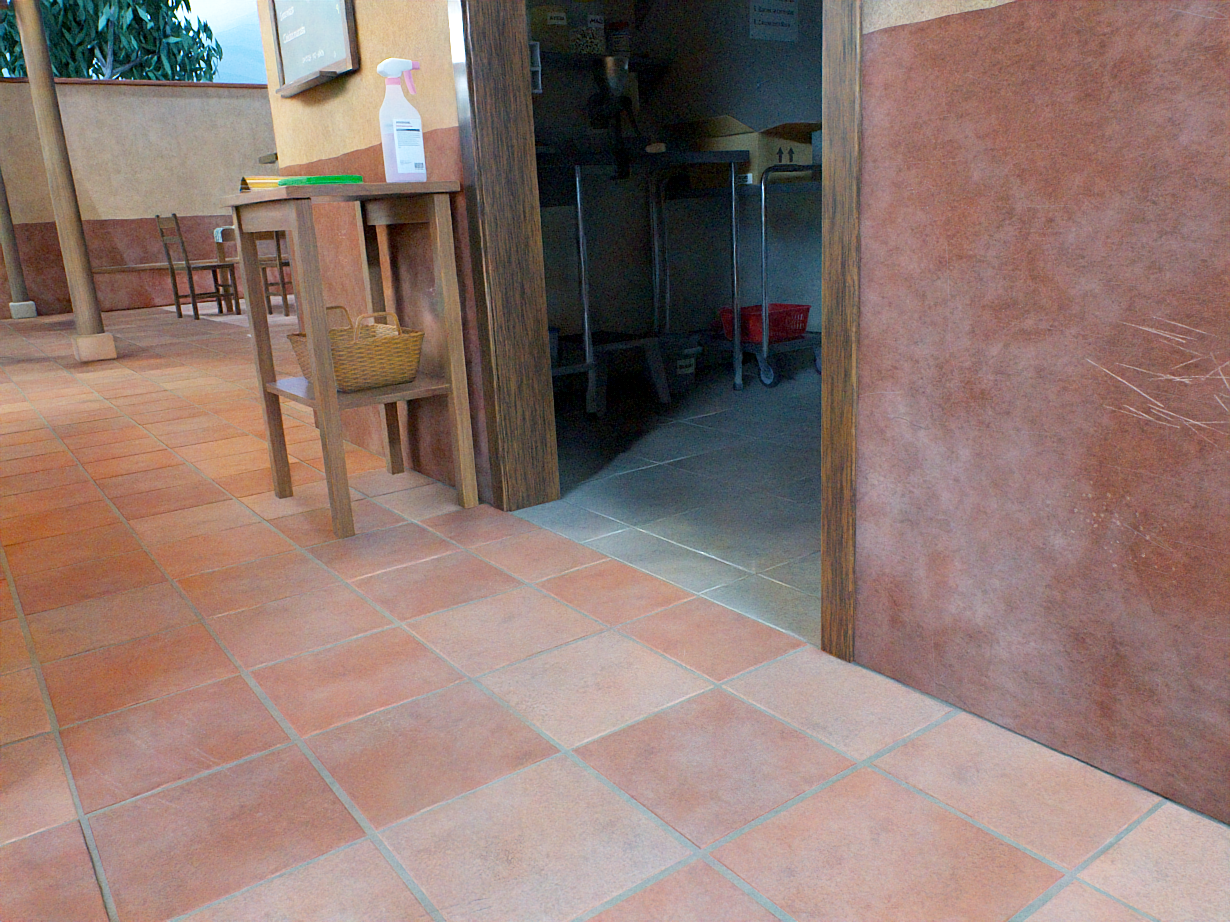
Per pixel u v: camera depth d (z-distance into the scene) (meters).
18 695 1.554
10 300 9.606
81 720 1.465
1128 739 1.157
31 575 2.117
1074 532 1.161
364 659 1.613
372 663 1.596
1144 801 1.127
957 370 1.250
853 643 1.492
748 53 4.188
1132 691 1.140
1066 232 1.097
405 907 1.023
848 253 1.342
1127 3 0.997
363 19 2.502
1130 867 1.020
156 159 10.140
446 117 2.241
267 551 2.186
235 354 5.758
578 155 3.090
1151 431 1.063
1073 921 0.951
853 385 1.383
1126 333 1.064
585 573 1.940
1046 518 1.188
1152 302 1.035
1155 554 1.086
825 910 0.984
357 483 2.718
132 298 9.888
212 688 1.540
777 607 1.725
